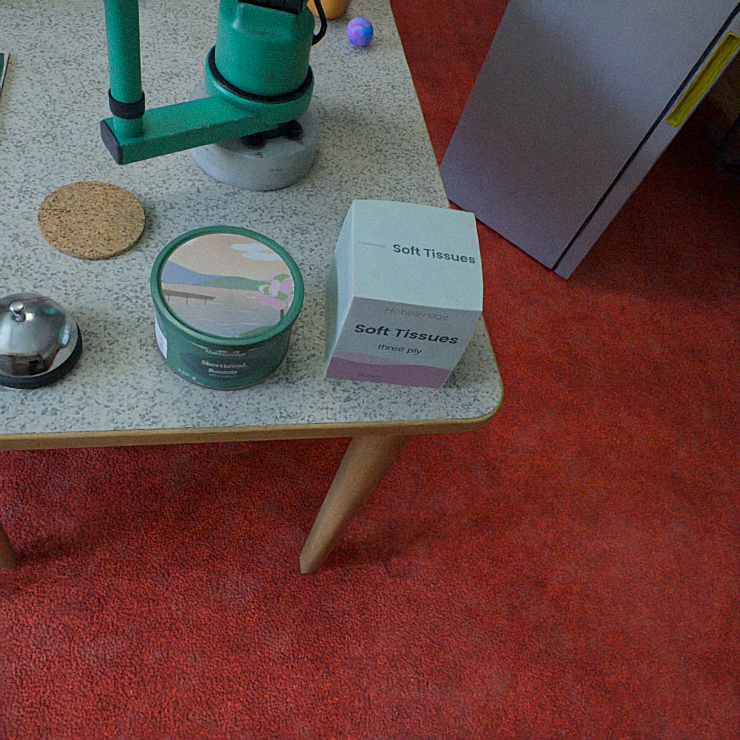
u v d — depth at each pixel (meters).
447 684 1.243
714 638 1.409
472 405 0.670
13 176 0.692
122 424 0.579
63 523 1.241
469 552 1.388
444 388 0.673
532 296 1.809
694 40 1.323
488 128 1.704
